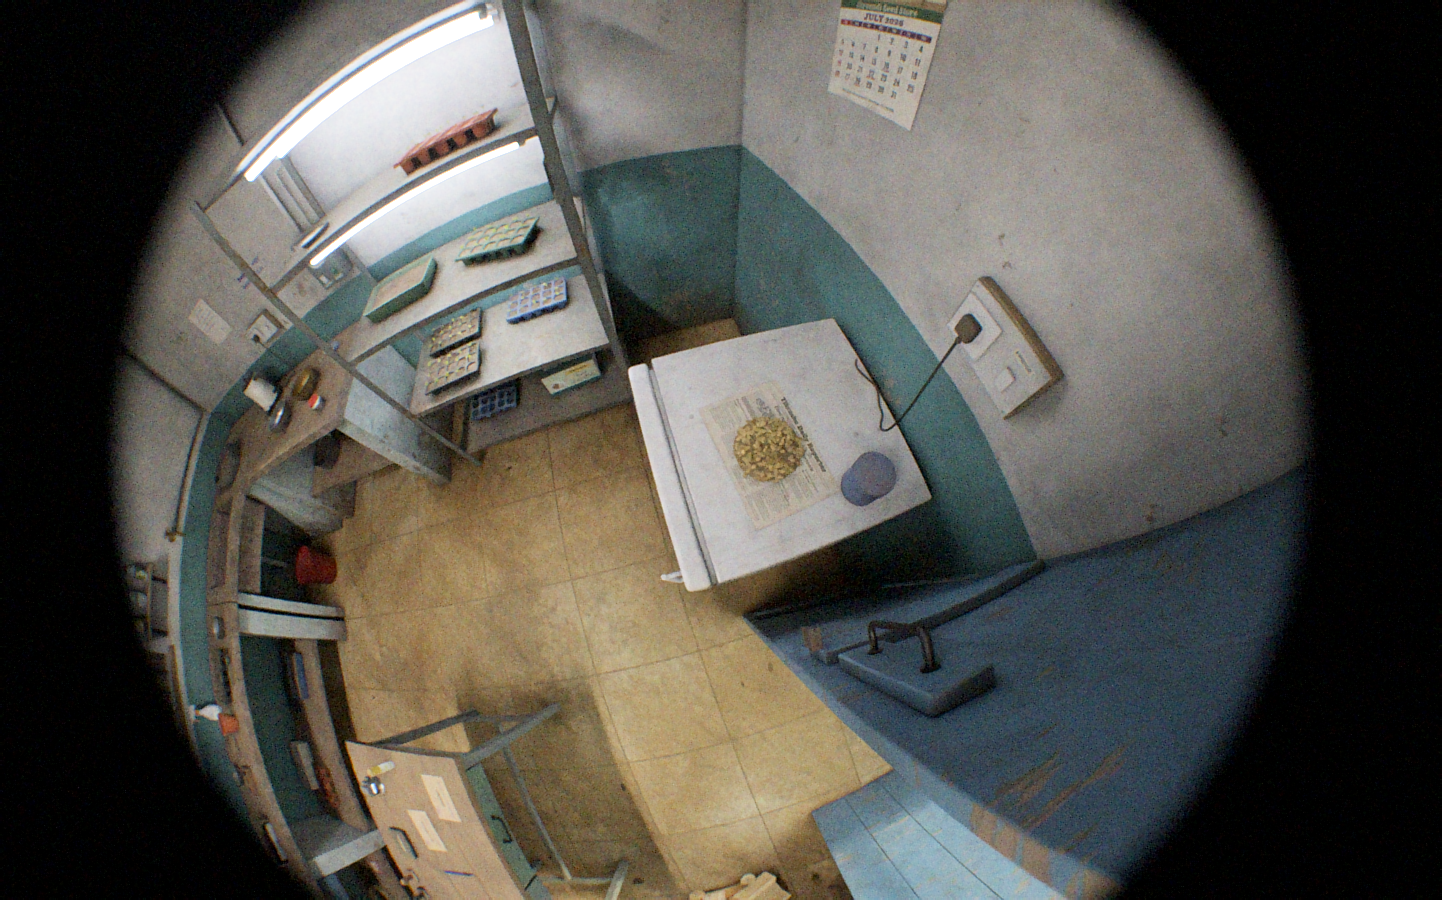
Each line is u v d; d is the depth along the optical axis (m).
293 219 0.477
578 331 1.250
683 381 0.816
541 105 0.448
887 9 0.244
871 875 0.472
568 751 1.089
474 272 0.863
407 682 1.131
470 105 0.580
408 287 0.807
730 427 0.765
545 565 1.441
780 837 0.907
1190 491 0.154
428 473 1.439
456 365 1.146
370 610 1.265
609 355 1.692
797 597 1.394
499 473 1.619
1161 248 0.129
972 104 0.266
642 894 0.731
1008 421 0.470
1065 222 0.245
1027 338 0.361
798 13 0.408
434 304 0.816
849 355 0.850
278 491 0.936
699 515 0.690
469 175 0.797
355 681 1.065
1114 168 0.137
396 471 1.617
